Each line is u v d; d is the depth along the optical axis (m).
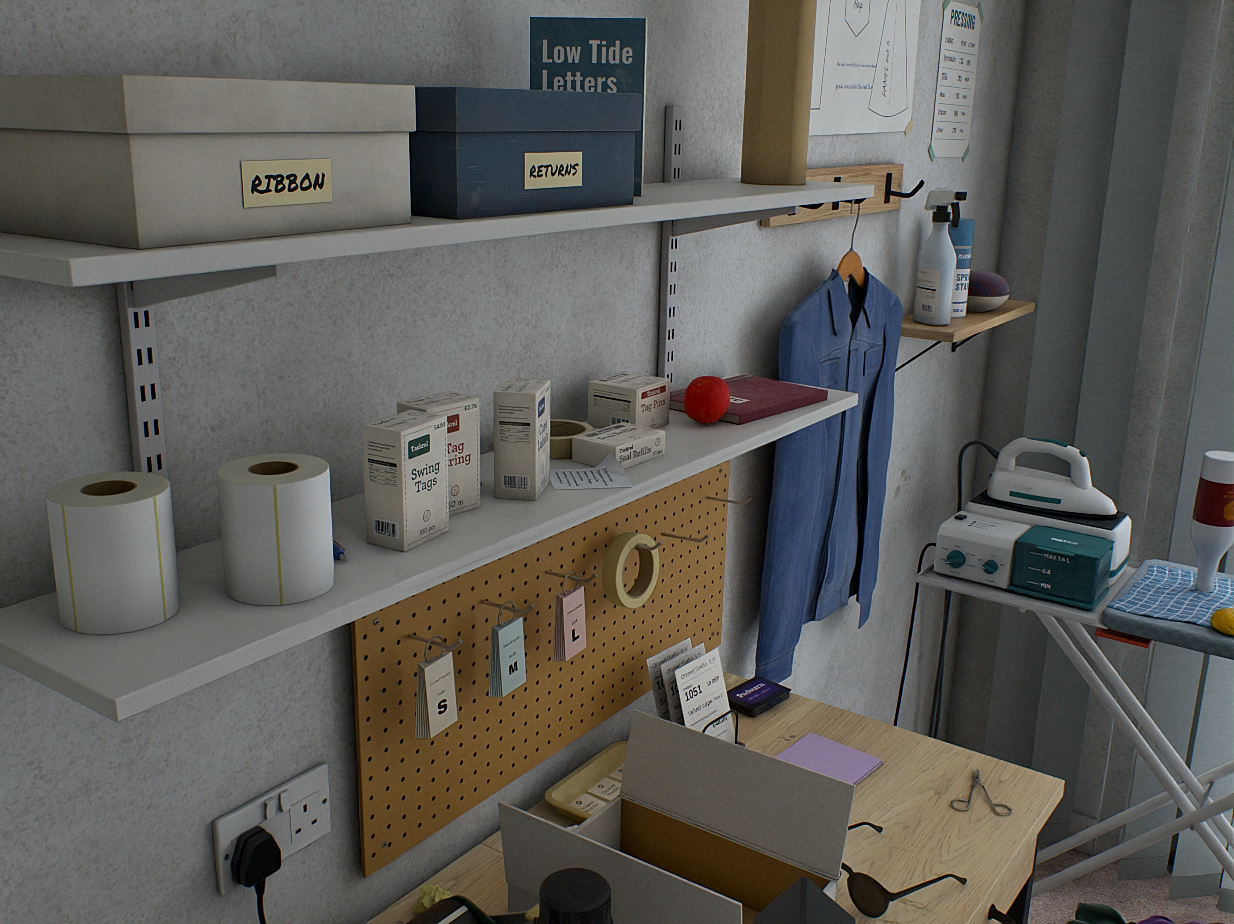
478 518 1.201
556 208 1.146
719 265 1.822
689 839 1.463
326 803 1.324
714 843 1.442
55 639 0.915
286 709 1.263
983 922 1.549
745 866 1.422
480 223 1.038
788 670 2.134
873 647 2.655
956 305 2.427
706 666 1.768
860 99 2.110
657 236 1.671
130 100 0.764
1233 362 2.549
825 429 2.054
